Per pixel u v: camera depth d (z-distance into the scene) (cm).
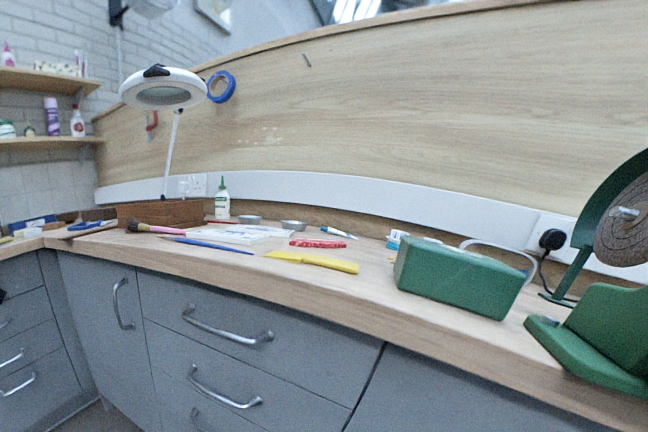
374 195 54.2
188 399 62.2
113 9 84.6
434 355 19.8
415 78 35.8
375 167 53.0
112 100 115.3
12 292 75.4
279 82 55.4
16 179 97.8
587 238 20.2
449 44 28.1
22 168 97.6
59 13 70.6
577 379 11.0
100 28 87.1
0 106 76.5
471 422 21.6
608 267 24.2
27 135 85.6
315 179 62.3
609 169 20.4
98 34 88.4
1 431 85.1
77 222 106.7
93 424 117.3
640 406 8.1
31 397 93.6
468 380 20.6
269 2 159.5
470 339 16.8
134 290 56.5
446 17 25.7
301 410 39.9
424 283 22.7
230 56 57.7
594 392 10.2
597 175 22.0
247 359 43.1
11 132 77.2
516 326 17.8
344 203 60.5
